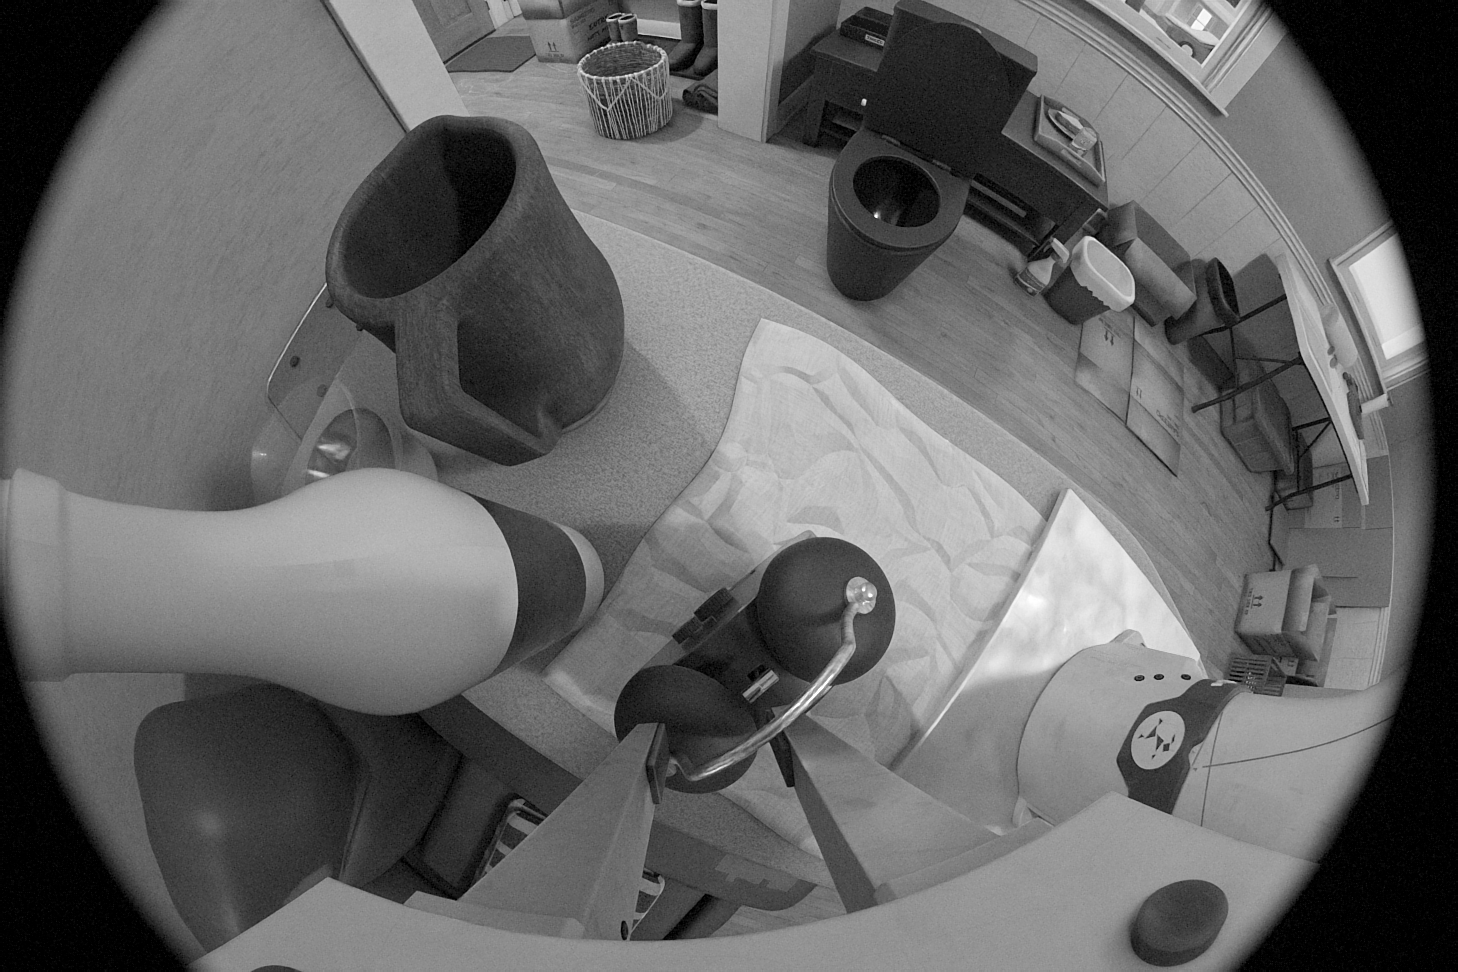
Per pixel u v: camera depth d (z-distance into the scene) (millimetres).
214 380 303
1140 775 124
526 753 486
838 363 298
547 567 174
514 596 137
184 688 304
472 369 173
